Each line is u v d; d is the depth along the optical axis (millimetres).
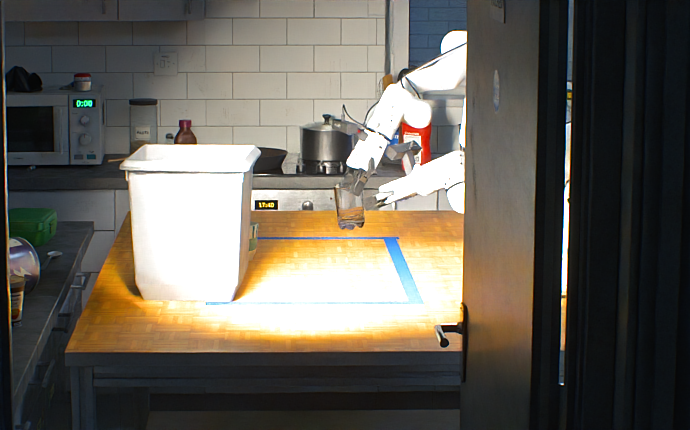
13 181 5953
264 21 6524
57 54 6499
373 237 5089
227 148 4426
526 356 2705
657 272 2380
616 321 2539
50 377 4293
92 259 6035
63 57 6502
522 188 2740
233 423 5484
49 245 4764
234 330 3955
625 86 2404
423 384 3803
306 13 6528
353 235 5121
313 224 5296
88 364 3754
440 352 3783
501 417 2965
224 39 6526
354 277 4535
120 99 6540
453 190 4440
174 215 4190
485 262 3156
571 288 2560
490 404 3096
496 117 3013
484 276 3169
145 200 4186
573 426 2596
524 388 2725
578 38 2500
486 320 3145
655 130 2352
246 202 4322
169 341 3849
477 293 3263
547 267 2640
